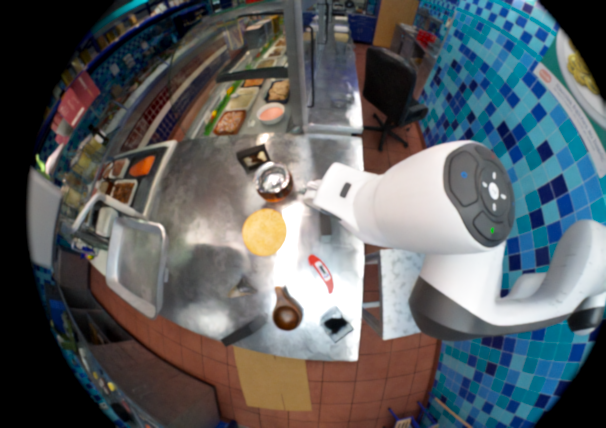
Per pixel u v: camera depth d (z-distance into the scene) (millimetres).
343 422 893
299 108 660
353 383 1084
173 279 539
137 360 617
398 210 118
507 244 722
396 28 2116
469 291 114
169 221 622
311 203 296
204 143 770
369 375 1113
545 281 93
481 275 113
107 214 464
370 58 1042
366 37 2907
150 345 985
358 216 191
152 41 1627
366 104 2161
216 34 1873
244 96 912
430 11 1505
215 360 1083
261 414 889
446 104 1336
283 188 606
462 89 1042
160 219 623
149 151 717
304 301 552
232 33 2592
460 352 854
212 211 647
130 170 666
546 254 404
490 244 73
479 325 101
